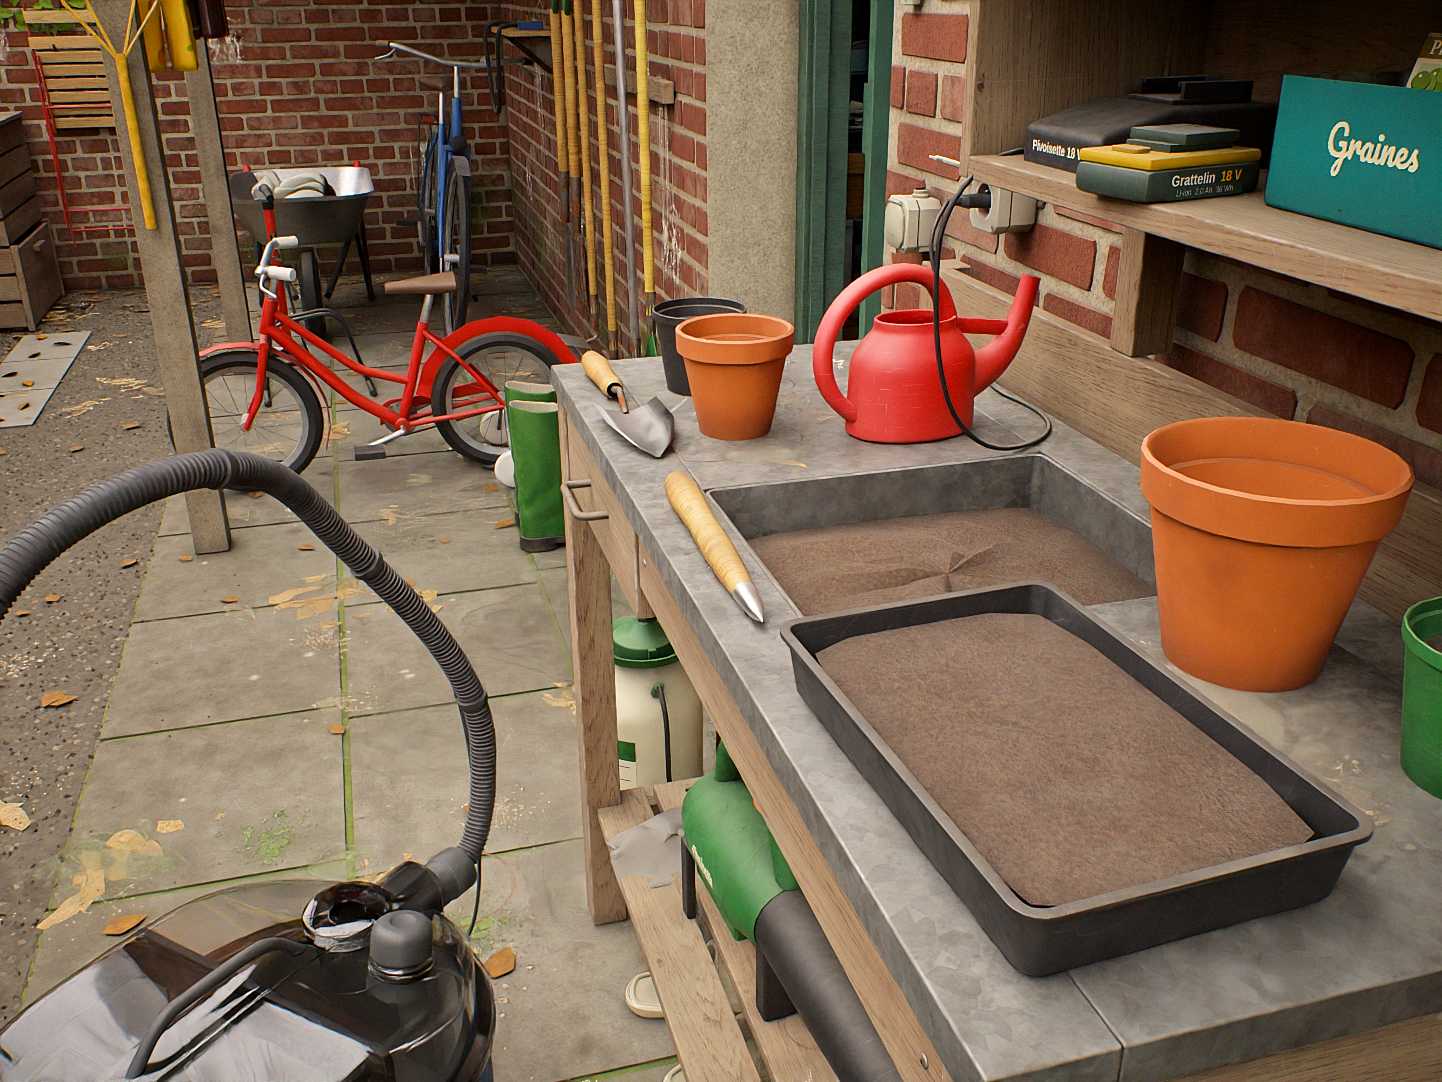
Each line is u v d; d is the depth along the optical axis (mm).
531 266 5894
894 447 1332
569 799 2223
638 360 1640
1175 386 1204
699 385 1335
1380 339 1037
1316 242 763
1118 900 602
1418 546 943
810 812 773
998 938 634
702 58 2812
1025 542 1223
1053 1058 579
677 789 1886
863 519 1286
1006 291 1622
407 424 3574
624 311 3964
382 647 2731
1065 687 809
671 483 1169
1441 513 919
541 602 2925
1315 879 658
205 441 3075
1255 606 835
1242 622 845
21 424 4106
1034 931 603
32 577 982
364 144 5970
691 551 1093
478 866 1606
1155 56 1155
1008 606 914
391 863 2064
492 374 4616
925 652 851
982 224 1550
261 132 5830
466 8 5867
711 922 1620
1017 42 1114
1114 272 1390
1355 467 893
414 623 1426
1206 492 811
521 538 3174
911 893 684
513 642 2749
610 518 1378
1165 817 684
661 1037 1722
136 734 2424
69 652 2725
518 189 6020
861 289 1289
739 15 2781
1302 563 811
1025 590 916
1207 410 1162
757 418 1346
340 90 5854
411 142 6024
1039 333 1434
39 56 5404
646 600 1294
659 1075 1662
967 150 1142
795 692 876
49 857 2088
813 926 1331
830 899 795
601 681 1763
